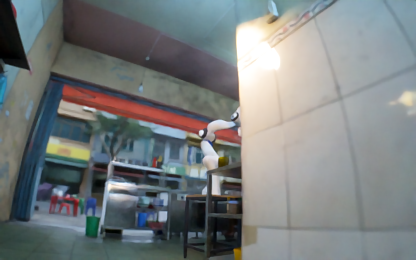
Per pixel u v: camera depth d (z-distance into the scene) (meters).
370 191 0.457
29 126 2.624
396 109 0.436
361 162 0.496
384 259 0.380
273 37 0.920
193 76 4.353
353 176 0.507
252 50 1.052
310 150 0.651
